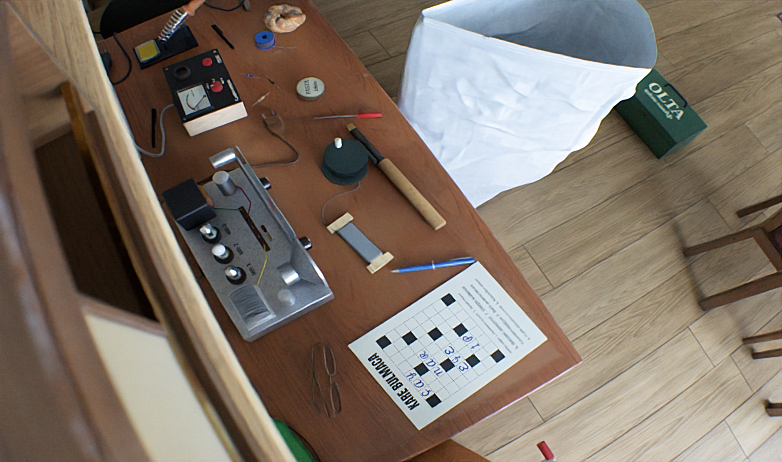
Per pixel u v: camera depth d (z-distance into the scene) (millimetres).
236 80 1015
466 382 802
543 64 848
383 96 1005
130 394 160
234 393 286
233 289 802
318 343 793
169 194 796
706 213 1750
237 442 255
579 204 1747
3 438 110
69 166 328
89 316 164
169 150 951
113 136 349
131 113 984
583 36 1076
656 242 1701
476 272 871
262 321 778
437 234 898
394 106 996
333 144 915
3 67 181
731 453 1418
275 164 937
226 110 931
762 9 2238
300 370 807
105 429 125
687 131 1709
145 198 330
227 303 793
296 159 941
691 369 1532
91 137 287
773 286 1247
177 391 208
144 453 138
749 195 1786
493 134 1085
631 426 1464
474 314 844
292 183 929
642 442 1443
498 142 1107
